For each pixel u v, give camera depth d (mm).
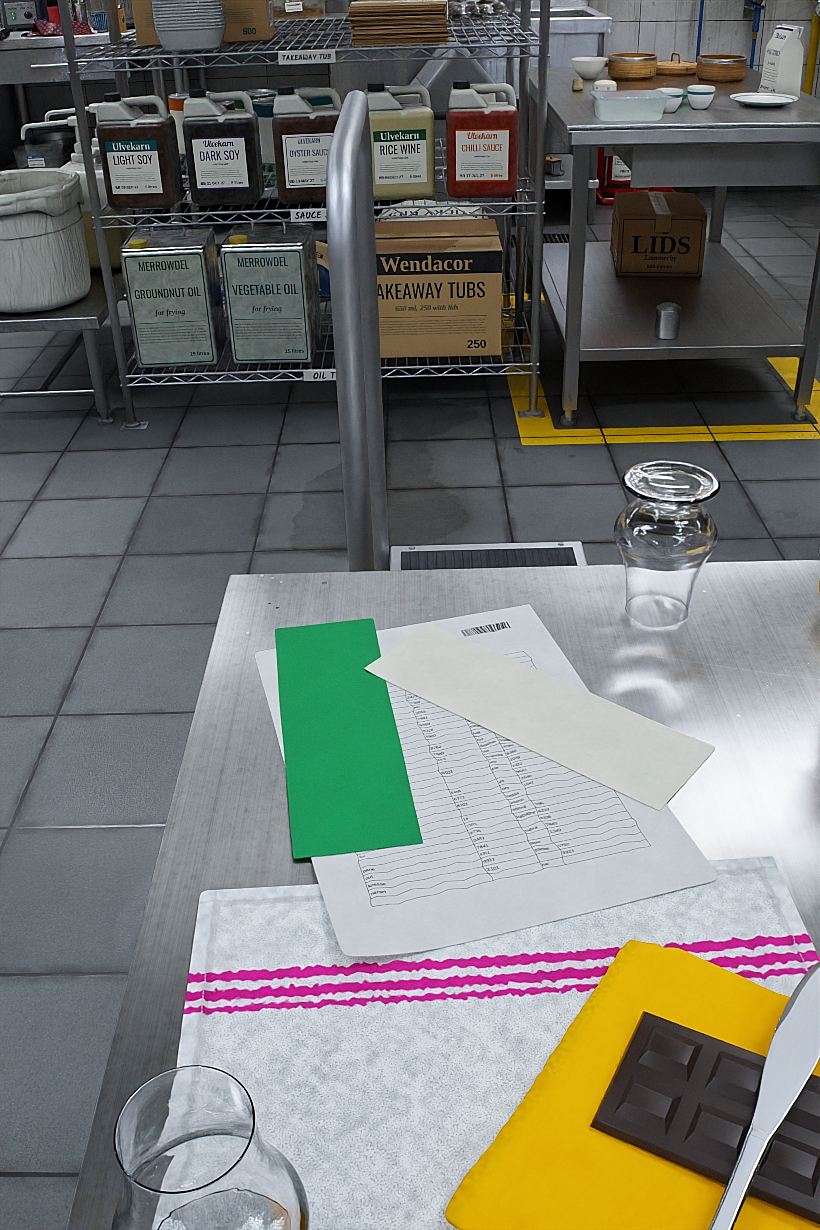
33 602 2384
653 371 3447
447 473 2865
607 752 688
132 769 1910
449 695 741
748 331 3089
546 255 3801
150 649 2220
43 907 1647
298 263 2962
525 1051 508
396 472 2878
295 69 5266
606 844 620
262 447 3035
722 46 5218
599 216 5175
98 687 2115
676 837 623
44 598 2396
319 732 712
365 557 1024
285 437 3087
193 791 669
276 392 3377
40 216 2914
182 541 2596
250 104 2800
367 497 995
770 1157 436
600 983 530
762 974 540
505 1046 511
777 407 3184
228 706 739
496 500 2729
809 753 683
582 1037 502
